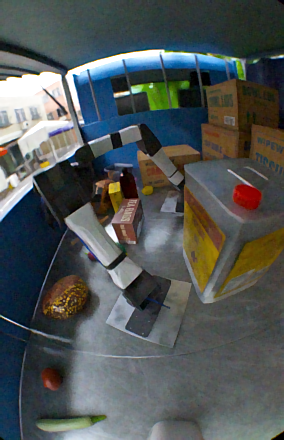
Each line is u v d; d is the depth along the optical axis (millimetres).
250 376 140
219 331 284
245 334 247
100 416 114
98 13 160
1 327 227
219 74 756
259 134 432
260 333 228
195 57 636
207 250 280
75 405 141
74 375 229
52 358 266
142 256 553
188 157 820
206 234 273
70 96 835
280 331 197
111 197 666
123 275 298
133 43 509
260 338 216
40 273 502
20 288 375
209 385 167
